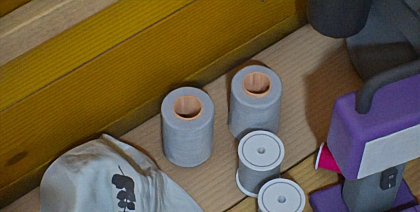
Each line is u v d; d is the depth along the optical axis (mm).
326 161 1203
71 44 1076
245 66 1303
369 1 1132
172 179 1214
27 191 1225
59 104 1138
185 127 1154
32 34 984
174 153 1200
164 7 1137
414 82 1007
